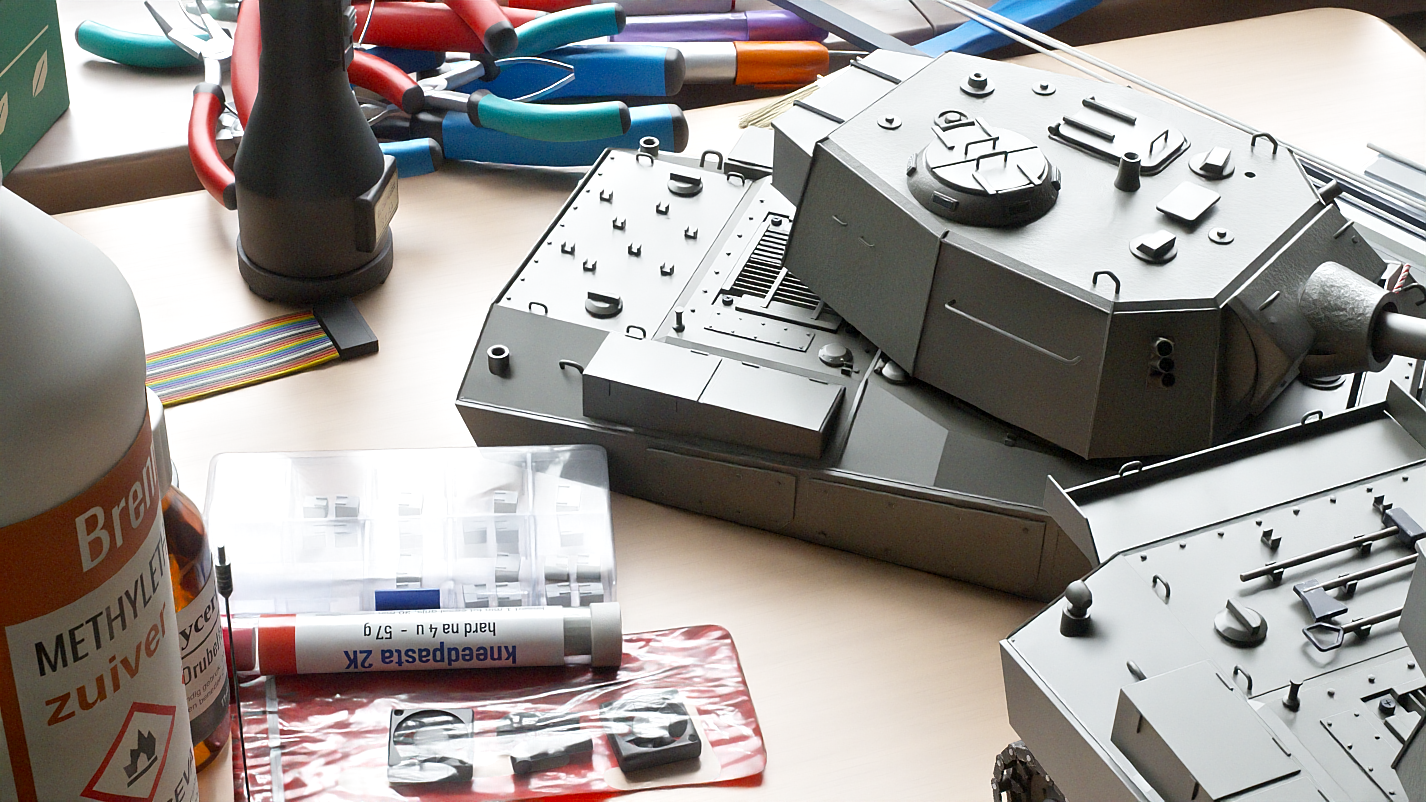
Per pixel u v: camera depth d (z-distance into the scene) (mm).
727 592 784
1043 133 809
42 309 520
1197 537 634
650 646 762
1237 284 746
